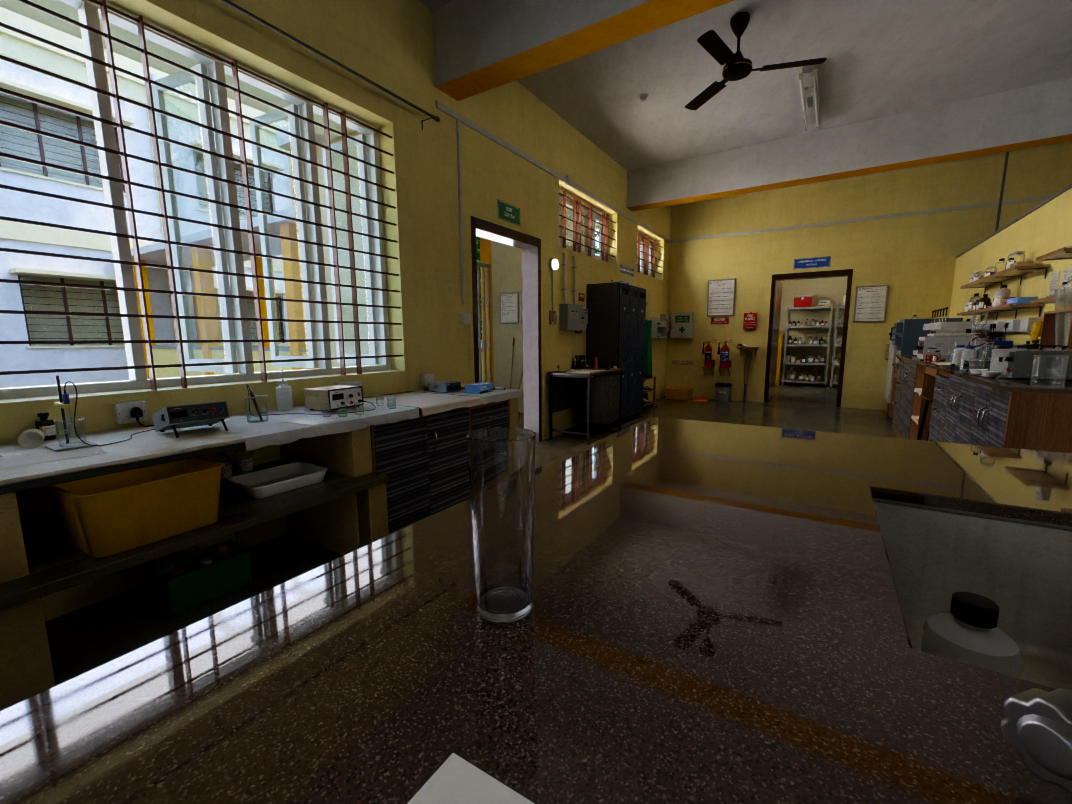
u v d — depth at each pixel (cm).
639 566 49.1
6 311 176.5
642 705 30.7
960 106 475.5
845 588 44.8
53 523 176.7
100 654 170.3
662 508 65.6
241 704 31.0
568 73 418.6
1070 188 343.5
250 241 247.5
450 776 22.7
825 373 1070.3
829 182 717.4
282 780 25.7
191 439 181.5
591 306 580.2
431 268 356.0
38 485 136.8
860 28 361.7
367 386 314.0
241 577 214.4
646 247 753.5
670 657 35.2
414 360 347.9
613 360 573.5
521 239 453.4
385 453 247.3
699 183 613.9
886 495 74.0
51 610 191.7
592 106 478.3
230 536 247.4
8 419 177.9
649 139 558.8
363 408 259.6
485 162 400.8
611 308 566.5
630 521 61.1
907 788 25.1
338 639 37.5
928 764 26.5
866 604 42.1
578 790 25.0
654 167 641.9
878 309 703.6
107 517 146.8
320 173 452.7
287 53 255.0
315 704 30.9
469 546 54.0
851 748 27.5
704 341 843.8
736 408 738.6
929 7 340.0
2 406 176.4
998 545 68.0
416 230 340.7
